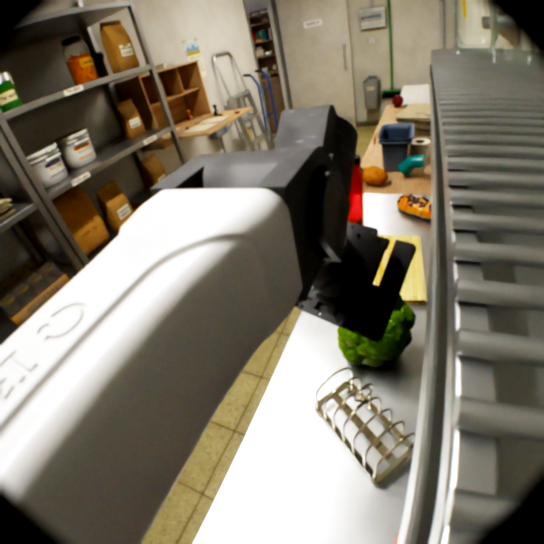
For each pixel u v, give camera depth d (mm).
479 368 79
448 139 197
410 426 445
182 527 1096
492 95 265
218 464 1279
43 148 1365
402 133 1226
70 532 51
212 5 2726
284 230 109
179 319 77
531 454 95
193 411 86
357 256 258
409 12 3488
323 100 4421
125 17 1929
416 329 580
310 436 467
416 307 622
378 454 424
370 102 4238
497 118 210
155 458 73
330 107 195
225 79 3087
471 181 149
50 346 66
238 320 100
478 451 63
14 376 60
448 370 89
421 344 552
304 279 135
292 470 432
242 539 370
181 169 146
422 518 91
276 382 555
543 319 138
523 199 125
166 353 74
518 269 167
